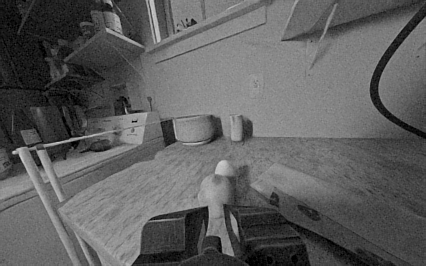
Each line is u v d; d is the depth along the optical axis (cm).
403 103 35.8
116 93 89.0
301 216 15.8
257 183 23.5
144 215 19.9
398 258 11.3
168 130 80.5
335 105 42.3
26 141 36.9
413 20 8.7
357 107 40.1
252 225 6.6
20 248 25.9
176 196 23.4
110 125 68.7
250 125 56.6
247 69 51.4
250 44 48.7
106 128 70.0
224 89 57.7
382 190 19.6
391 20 33.2
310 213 16.4
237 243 7.8
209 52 56.4
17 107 109.8
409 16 31.9
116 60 80.2
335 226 14.6
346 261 11.9
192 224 8.1
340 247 13.0
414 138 36.6
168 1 70.8
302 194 19.7
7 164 33.9
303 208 17.3
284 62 45.4
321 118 44.8
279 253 5.2
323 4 28.2
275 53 45.9
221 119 62.2
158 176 31.3
